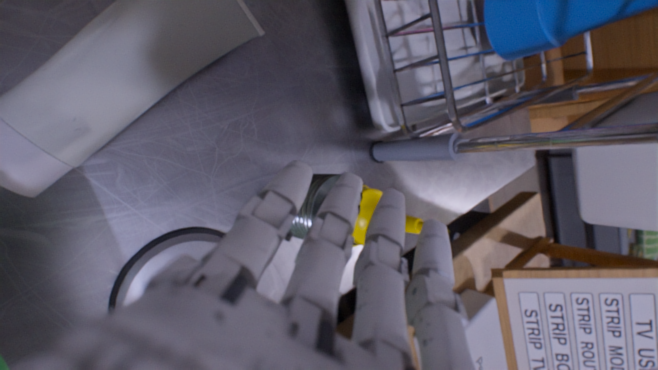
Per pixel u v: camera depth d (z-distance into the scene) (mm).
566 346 369
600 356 358
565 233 2194
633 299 329
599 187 213
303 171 116
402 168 317
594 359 361
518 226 451
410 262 825
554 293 358
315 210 195
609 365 357
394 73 236
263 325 50
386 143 278
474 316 330
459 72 335
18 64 160
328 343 60
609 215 214
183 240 200
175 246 197
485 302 345
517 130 444
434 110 312
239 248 75
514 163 441
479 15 354
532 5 268
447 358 79
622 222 210
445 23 320
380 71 272
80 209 175
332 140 268
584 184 219
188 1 164
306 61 253
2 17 156
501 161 422
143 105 163
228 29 182
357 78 282
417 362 336
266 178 236
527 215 466
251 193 230
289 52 244
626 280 327
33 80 138
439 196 350
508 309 371
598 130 161
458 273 373
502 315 374
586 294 345
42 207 166
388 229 116
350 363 54
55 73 139
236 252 73
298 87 249
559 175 2109
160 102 196
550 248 469
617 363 353
